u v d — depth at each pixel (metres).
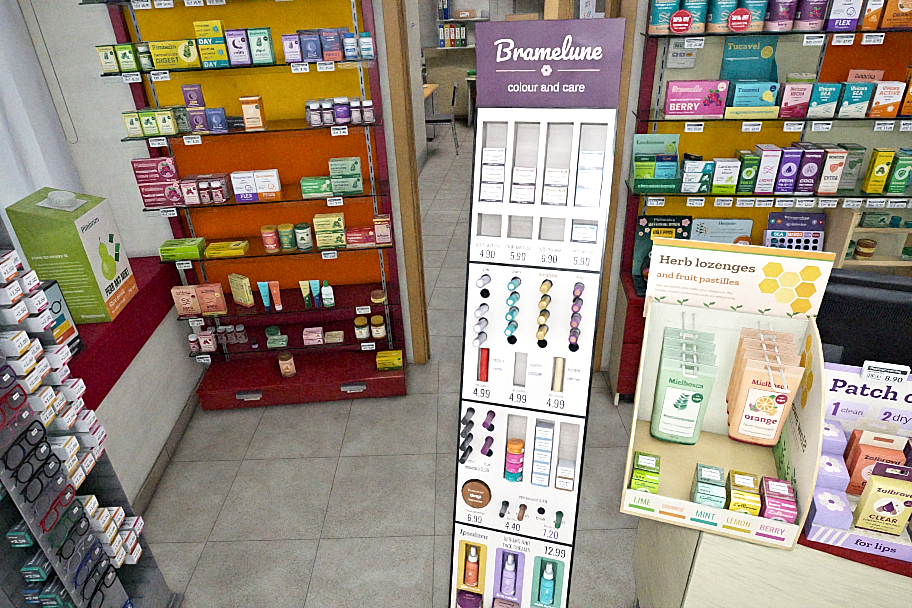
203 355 2.785
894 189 2.198
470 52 8.991
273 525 2.262
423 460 2.550
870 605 1.009
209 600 1.983
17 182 2.123
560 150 1.132
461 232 4.988
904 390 0.966
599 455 2.531
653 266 1.068
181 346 2.847
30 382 1.326
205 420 2.858
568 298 1.137
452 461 2.537
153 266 2.668
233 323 3.008
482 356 1.210
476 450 1.252
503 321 1.183
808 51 2.209
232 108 2.492
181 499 2.400
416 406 2.890
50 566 1.388
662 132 2.431
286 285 2.925
